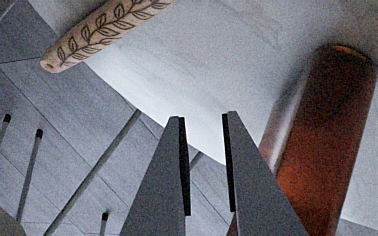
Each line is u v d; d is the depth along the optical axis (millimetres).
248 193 248
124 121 2092
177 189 253
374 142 537
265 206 241
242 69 523
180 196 259
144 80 568
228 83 539
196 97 564
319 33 473
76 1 524
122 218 2548
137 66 558
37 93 2127
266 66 512
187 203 273
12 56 2028
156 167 265
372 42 463
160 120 602
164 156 271
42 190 2584
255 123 565
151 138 2114
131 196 2408
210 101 562
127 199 2433
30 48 1973
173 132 284
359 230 2134
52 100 2129
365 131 531
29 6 1840
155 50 537
